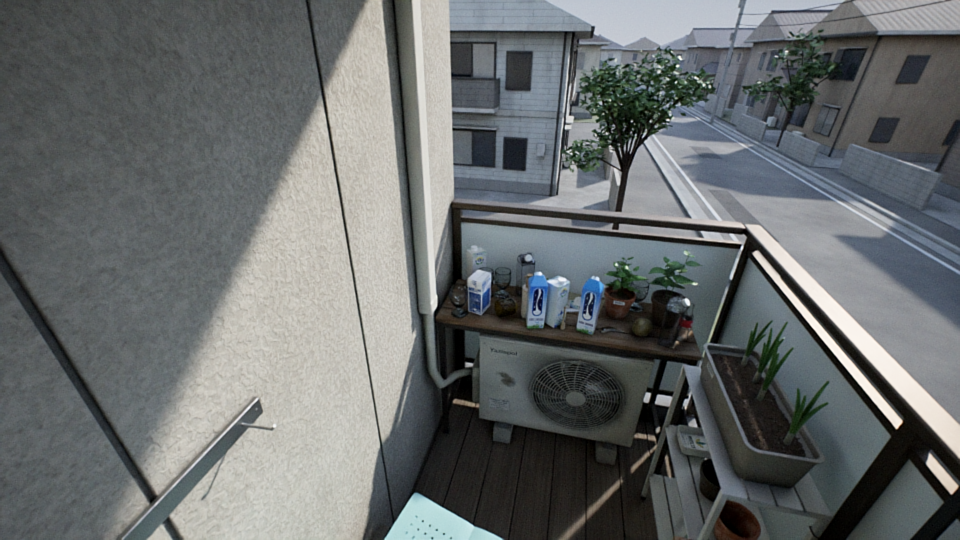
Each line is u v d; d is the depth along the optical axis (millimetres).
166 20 540
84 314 487
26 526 457
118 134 500
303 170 844
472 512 1757
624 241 1828
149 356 570
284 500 915
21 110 412
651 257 1835
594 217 1776
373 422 1338
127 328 537
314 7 821
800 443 1041
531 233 1911
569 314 1806
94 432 513
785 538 1221
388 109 1184
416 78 1218
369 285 1195
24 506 453
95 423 513
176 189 580
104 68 478
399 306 1440
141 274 546
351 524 1267
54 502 481
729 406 1119
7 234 413
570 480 1894
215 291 665
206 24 596
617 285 1690
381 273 1265
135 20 504
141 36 513
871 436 947
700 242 1745
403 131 1302
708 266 1796
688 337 1671
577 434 1984
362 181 1085
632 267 1878
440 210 1769
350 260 1083
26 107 416
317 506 1056
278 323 824
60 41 436
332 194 956
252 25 676
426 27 1387
